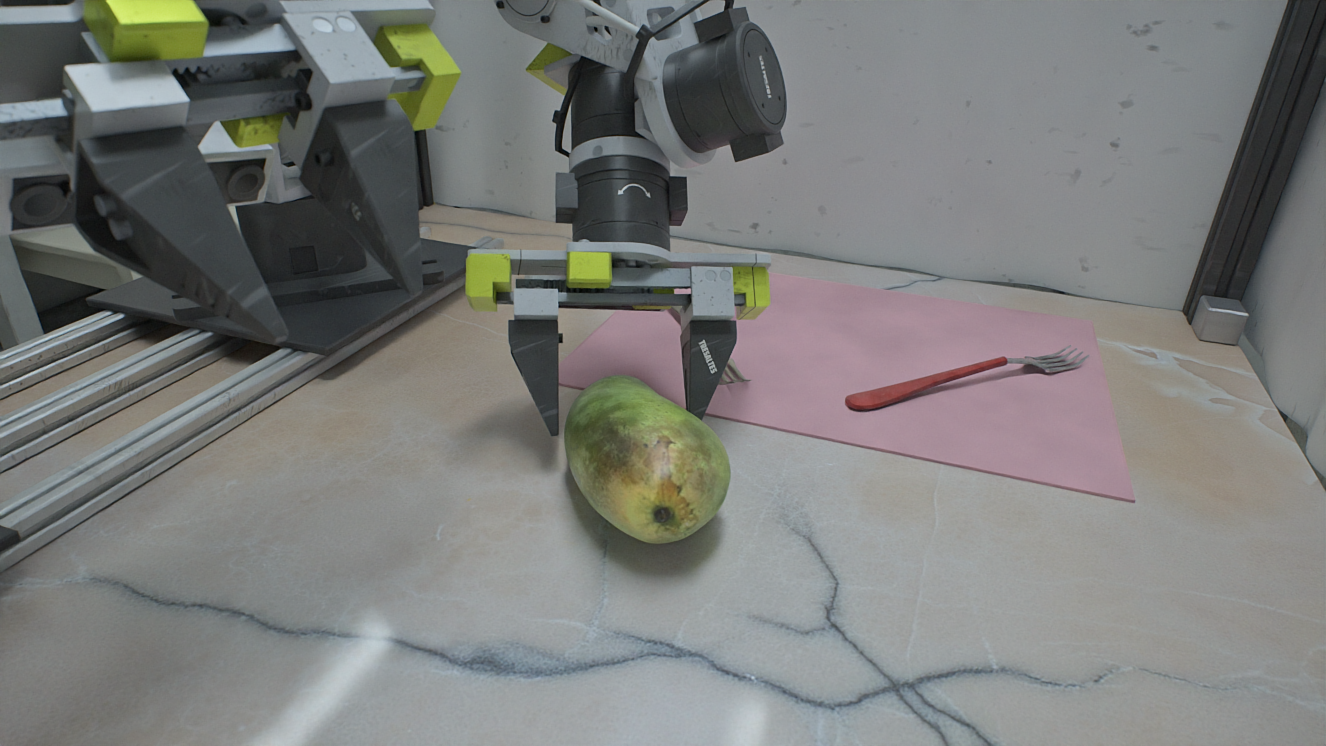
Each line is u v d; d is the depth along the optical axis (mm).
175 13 213
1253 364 900
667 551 397
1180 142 636
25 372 516
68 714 306
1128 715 320
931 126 698
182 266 216
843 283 712
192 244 214
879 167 722
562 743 301
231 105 242
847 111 713
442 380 542
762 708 318
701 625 355
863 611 366
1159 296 687
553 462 461
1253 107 603
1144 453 488
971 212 708
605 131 441
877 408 522
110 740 297
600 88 447
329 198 267
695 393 449
